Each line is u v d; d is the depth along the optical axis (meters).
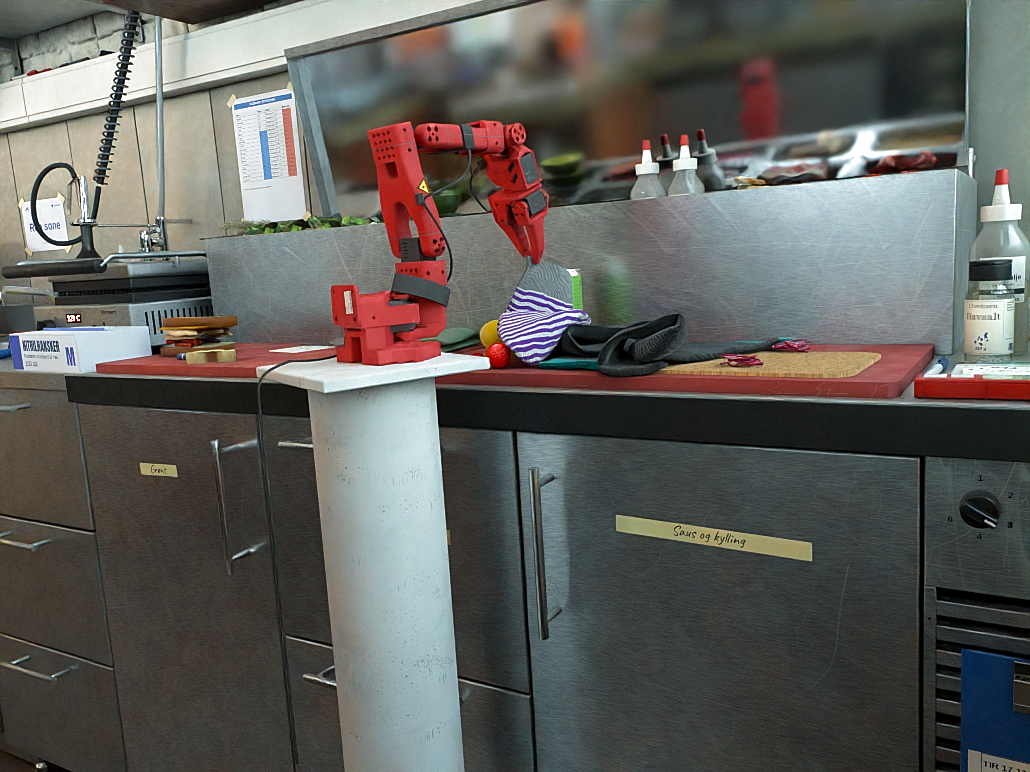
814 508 0.831
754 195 1.104
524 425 0.972
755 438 0.836
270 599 1.271
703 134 1.455
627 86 1.491
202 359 1.313
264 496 1.243
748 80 1.389
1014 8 1.245
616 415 0.910
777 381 0.826
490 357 1.026
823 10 1.302
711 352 0.966
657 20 1.428
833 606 0.837
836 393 0.799
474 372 1.014
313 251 1.515
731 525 0.877
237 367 1.225
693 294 1.167
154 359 1.416
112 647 1.510
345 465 0.862
